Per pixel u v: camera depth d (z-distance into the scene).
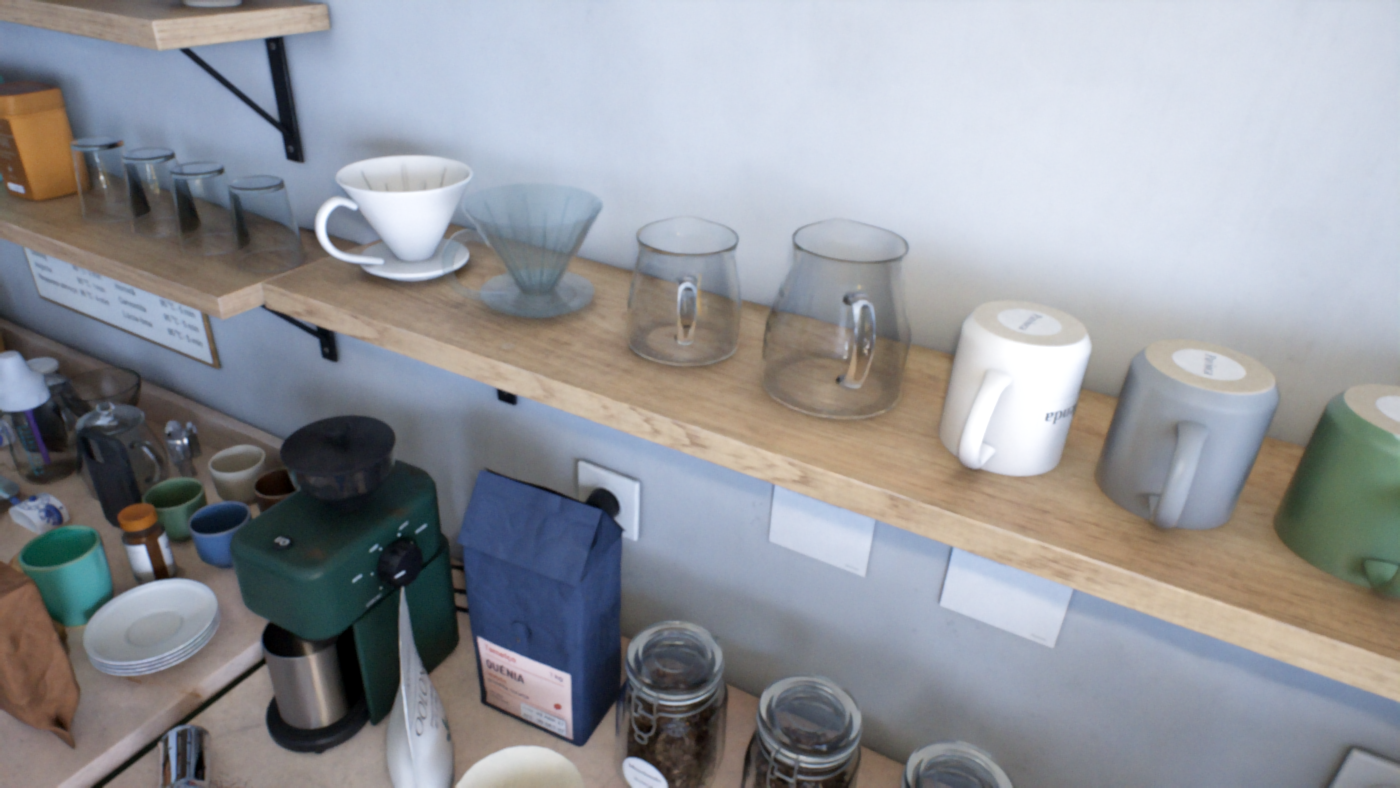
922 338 0.752
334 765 0.932
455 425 1.106
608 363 0.700
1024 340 0.555
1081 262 0.664
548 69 0.823
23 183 1.117
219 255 0.999
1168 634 0.753
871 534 0.859
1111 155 0.624
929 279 0.727
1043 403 0.562
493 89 0.863
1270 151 0.578
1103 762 0.840
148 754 0.933
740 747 0.974
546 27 0.806
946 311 0.731
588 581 0.865
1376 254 0.573
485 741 0.966
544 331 0.744
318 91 0.981
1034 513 0.553
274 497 1.180
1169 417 0.523
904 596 0.874
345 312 0.762
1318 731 0.724
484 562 0.889
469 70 0.868
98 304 1.408
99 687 0.981
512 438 1.063
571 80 0.816
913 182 0.701
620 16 0.765
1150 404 0.531
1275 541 0.540
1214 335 0.640
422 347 0.731
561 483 1.053
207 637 1.026
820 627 0.945
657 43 0.759
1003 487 0.576
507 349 0.713
